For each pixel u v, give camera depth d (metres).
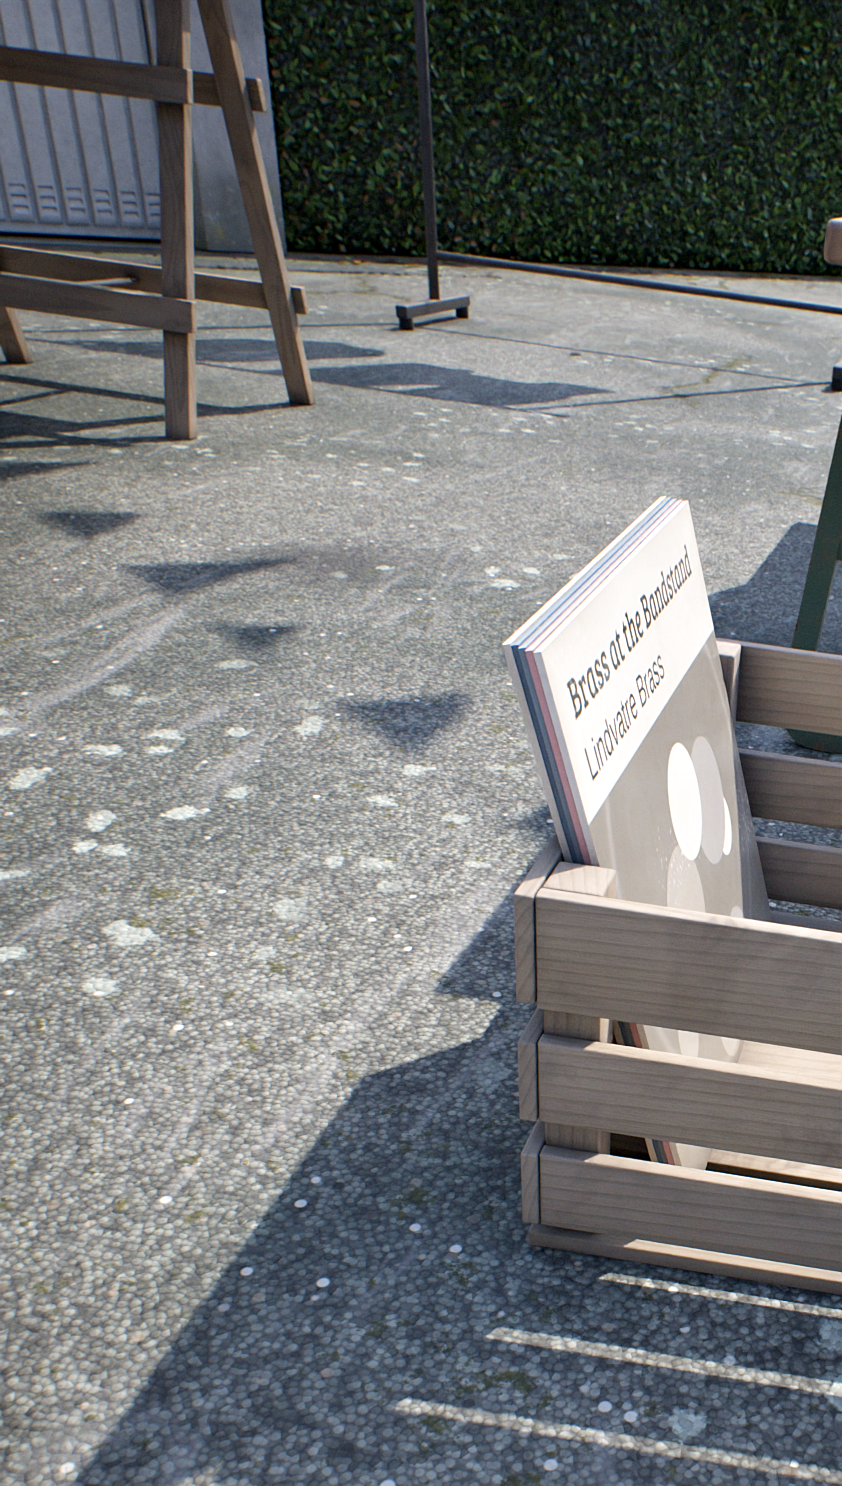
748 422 2.889
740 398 3.156
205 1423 0.583
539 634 0.570
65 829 1.020
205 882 0.976
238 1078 0.788
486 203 5.315
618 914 0.570
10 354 2.545
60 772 1.101
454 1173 0.738
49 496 1.796
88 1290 0.639
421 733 1.253
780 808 0.958
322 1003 0.862
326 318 3.531
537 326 3.870
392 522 1.876
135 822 1.042
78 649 1.338
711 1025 0.597
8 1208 0.678
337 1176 0.725
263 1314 0.638
